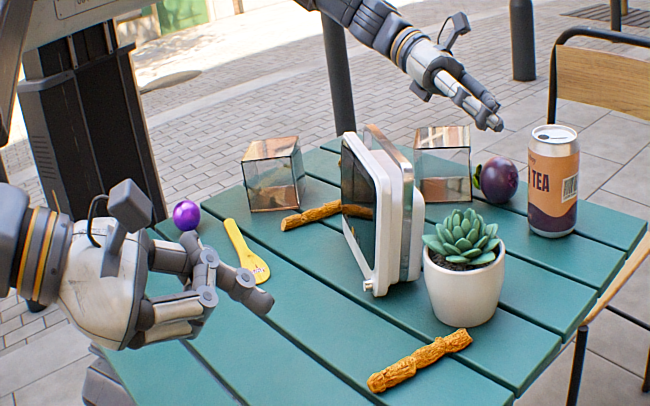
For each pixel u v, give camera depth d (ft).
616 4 14.072
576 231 2.090
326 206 2.524
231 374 1.705
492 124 2.146
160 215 4.243
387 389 1.551
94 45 3.543
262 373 1.692
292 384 1.630
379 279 1.882
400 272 1.909
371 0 2.533
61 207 3.677
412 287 1.969
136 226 1.047
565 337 1.613
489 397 1.445
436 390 1.512
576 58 3.756
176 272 1.320
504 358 1.567
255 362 1.742
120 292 1.080
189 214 2.547
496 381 1.521
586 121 9.482
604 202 6.890
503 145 9.060
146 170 4.071
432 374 1.571
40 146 3.517
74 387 5.279
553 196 1.986
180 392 1.654
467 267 1.702
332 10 2.660
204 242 2.504
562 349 4.749
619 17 14.222
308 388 1.606
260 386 1.641
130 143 3.902
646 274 5.383
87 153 3.561
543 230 2.062
